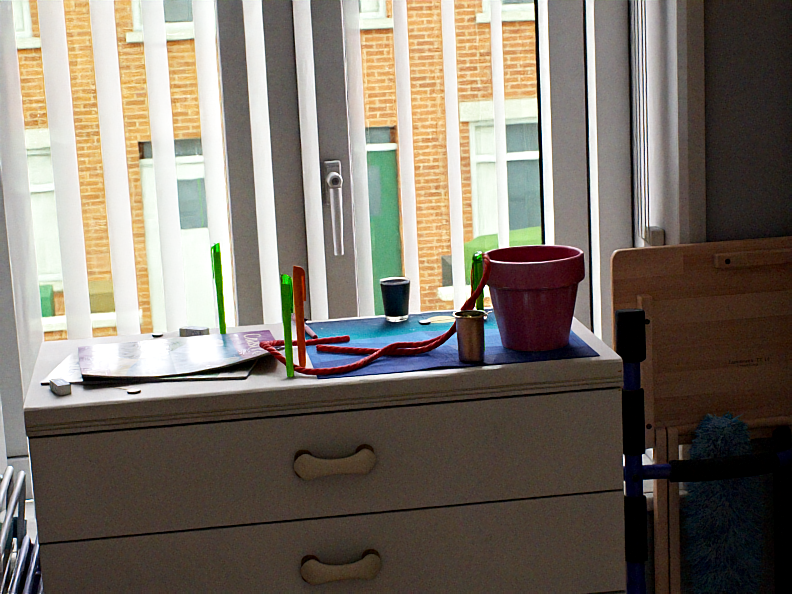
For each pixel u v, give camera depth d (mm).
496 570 2239
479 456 2204
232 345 2358
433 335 2381
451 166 2715
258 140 2670
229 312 2754
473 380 2180
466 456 2201
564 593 2259
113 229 2653
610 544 2255
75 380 2214
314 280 2722
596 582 2263
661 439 2685
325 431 2167
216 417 2141
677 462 2565
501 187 2750
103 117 2615
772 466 2597
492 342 2323
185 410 2133
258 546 2185
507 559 2238
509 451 2208
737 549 2655
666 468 2565
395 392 2168
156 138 2636
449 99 2699
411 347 2281
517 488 2220
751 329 2695
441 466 2199
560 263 2213
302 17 2654
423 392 2175
